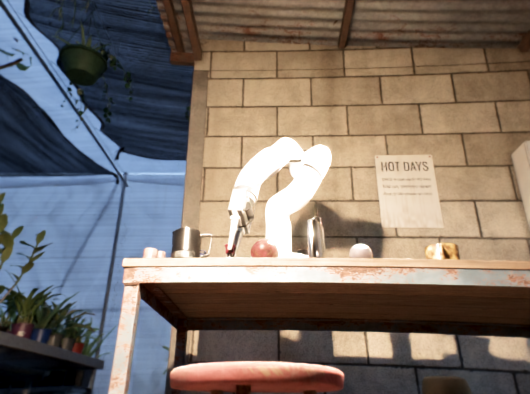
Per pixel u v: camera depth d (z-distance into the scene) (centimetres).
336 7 275.4
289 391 94.1
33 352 298.8
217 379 74.1
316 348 222.8
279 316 182.8
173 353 223.2
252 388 86.0
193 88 285.1
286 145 160.8
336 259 120.6
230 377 73.5
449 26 284.0
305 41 302.5
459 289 138.5
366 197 253.5
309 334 225.4
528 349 221.6
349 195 254.2
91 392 557.0
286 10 282.0
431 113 273.9
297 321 187.8
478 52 290.0
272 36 300.3
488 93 278.1
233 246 136.0
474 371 218.1
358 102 278.5
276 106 278.9
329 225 247.4
